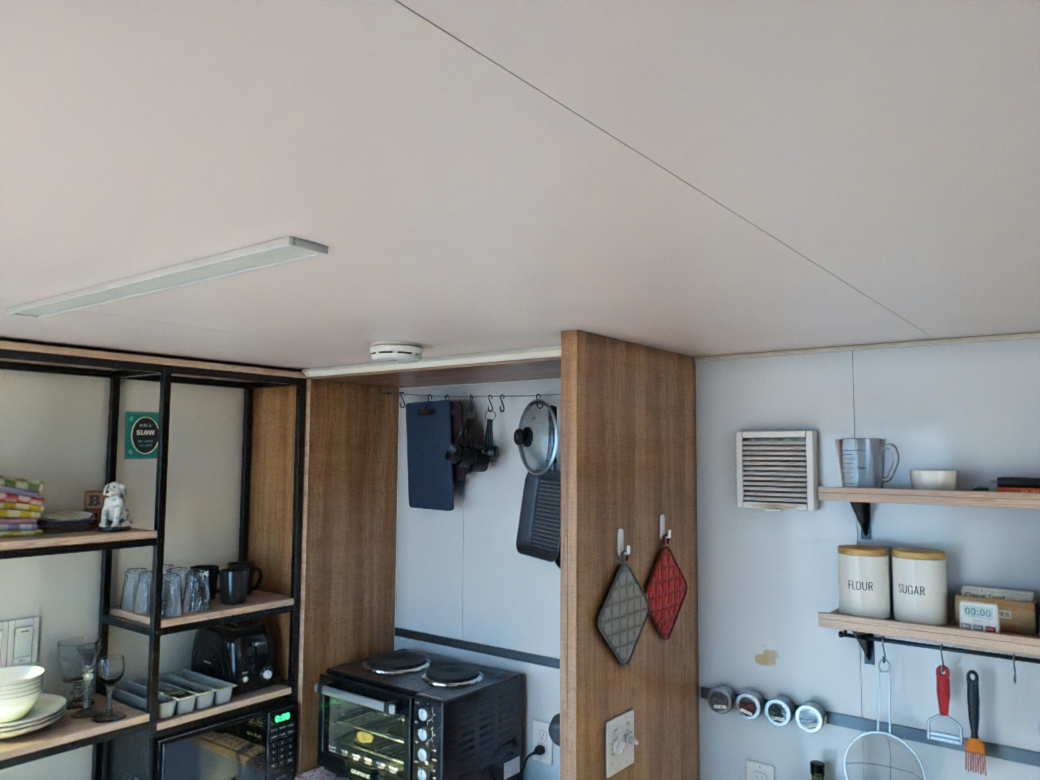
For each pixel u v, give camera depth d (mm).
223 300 1380
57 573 2187
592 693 1659
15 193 814
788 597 1940
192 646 2491
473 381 2535
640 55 524
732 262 1083
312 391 2500
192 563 2502
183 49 520
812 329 1650
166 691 2217
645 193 800
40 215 889
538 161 715
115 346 1995
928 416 1781
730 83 562
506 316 1520
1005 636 1516
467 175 752
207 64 540
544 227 922
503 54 524
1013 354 1690
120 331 1745
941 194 796
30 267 1142
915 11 470
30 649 2117
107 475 2288
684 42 507
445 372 2261
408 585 2714
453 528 2608
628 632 1754
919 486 1690
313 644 2463
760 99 587
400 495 2766
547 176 753
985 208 840
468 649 2530
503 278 1191
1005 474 1684
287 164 726
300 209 861
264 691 2370
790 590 1938
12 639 2085
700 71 545
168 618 2133
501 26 489
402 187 787
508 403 2505
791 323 1577
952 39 501
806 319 1530
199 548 2523
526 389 2466
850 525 1865
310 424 2489
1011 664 1655
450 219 893
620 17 478
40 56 531
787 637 1935
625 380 1825
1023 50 514
